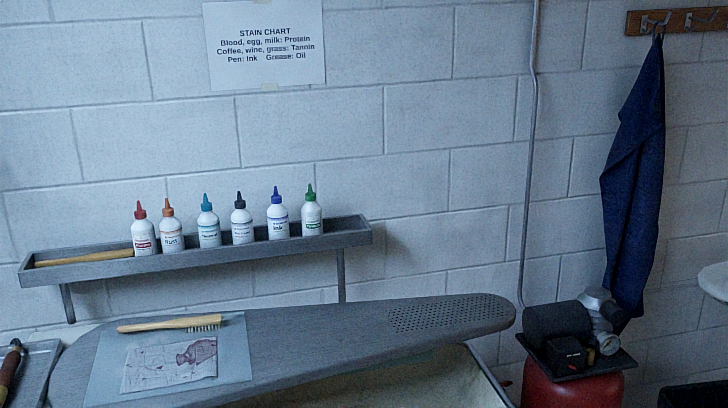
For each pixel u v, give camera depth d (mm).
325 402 1817
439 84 1777
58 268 1521
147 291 1795
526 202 1915
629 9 1831
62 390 1317
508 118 1866
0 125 1546
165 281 1797
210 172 1713
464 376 1858
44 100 1549
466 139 1859
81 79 1552
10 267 1678
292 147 1742
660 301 2276
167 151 1665
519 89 1841
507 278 2077
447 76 1774
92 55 1538
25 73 1518
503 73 1811
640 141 1865
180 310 1841
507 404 1663
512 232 2016
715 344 2424
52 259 1619
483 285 2065
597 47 1851
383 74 1728
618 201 1942
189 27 1567
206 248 1601
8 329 1739
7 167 1585
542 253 2074
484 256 2024
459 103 1812
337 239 1670
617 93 1923
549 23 1788
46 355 1503
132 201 1691
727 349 2450
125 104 1598
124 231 1716
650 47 1892
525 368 1971
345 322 1532
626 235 1987
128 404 1271
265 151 1728
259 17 1596
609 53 1867
